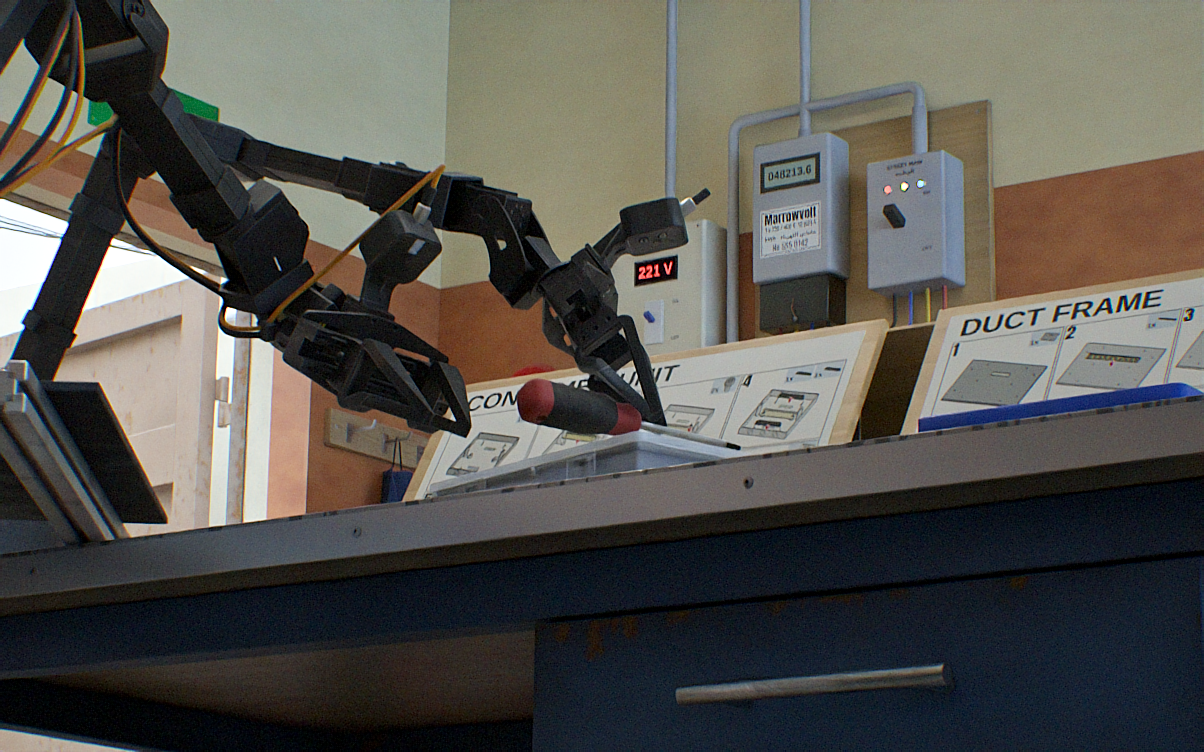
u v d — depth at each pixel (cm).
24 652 198.1
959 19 534.3
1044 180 516.9
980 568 156.8
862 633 159.8
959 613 156.5
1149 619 150.0
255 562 180.0
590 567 171.9
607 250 221.8
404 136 589.7
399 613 179.5
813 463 158.0
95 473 182.9
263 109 553.7
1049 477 151.4
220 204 213.9
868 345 237.0
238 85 548.5
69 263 238.0
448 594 177.6
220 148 233.1
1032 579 154.4
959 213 520.9
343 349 211.0
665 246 224.3
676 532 167.1
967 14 533.6
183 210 215.6
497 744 248.8
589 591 171.6
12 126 188.0
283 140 557.6
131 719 238.8
